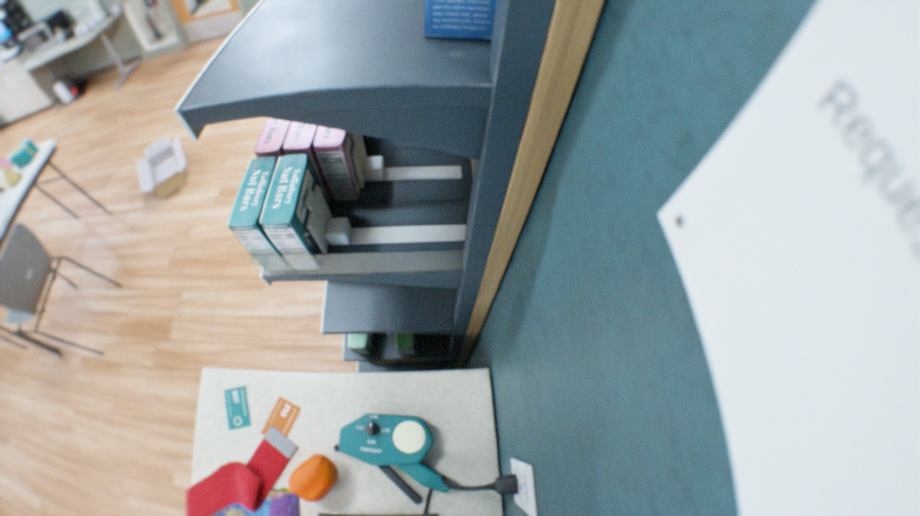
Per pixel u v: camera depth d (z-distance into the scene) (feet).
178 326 4.890
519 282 1.392
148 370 4.430
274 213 1.195
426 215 1.719
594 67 0.648
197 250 5.661
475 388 2.040
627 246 0.588
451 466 1.794
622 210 0.599
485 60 0.774
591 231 0.734
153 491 3.472
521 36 0.606
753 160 0.287
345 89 0.694
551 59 0.654
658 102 0.459
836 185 0.193
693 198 0.391
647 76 0.476
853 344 0.176
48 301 4.697
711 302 0.362
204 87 0.699
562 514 0.846
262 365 4.747
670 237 0.444
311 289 5.455
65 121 7.885
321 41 0.806
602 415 0.668
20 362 3.907
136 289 5.129
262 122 7.538
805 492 0.190
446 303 2.524
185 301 5.132
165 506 3.399
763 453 0.253
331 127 0.815
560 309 0.937
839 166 0.188
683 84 0.396
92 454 3.499
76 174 6.558
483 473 1.781
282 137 1.405
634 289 0.566
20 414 3.403
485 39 0.835
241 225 1.162
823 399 0.197
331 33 0.831
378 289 2.547
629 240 0.580
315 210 1.397
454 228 1.685
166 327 4.851
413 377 2.053
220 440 1.724
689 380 0.411
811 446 0.199
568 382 0.870
